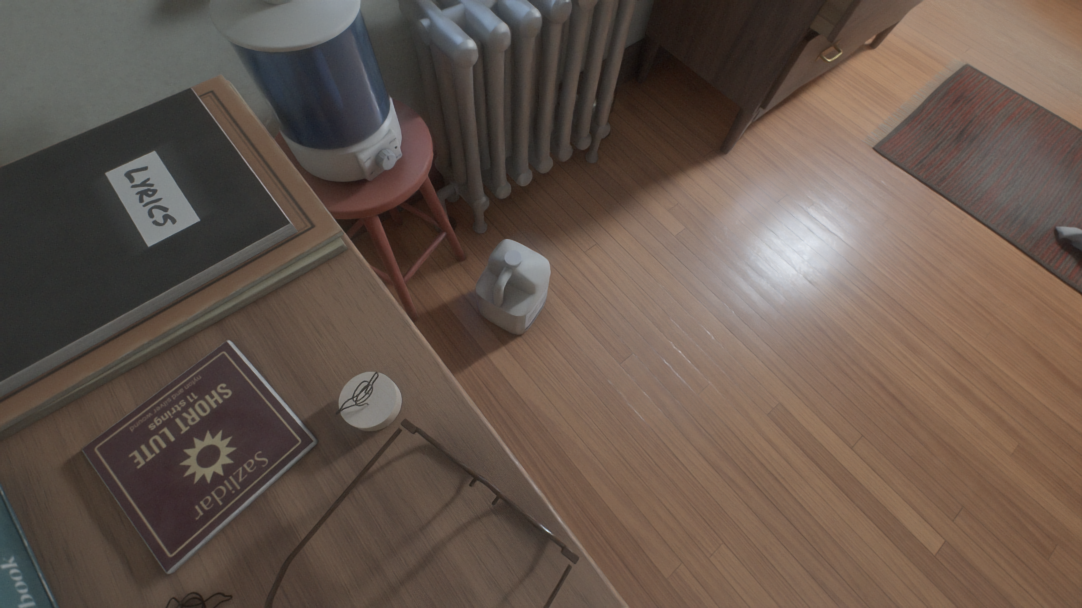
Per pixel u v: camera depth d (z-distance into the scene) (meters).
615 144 1.437
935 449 1.088
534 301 1.035
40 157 0.360
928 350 1.197
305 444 0.302
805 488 1.034
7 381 0.290
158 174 0.360
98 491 0.289
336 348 0.337
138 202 0.348
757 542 0.982
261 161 0.386
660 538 0.974
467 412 0.323
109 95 0.680
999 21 1.829
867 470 1.059
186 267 0.328
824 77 1.627
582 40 0.935
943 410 1.130
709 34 1.241
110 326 0.310
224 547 0.280
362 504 0.295
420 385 0.329
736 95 1.283
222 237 0.339
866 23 1.280
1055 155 1.520
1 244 0.327
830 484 1.041
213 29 0.703
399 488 0.300
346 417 0.301
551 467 1.022
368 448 0.309
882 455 1.075
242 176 0.364
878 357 1.181
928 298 1.264
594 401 1.090
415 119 0.835
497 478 0.306
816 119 1.535
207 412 0.307
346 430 0.313
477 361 1.115
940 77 1.663
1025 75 1.695
